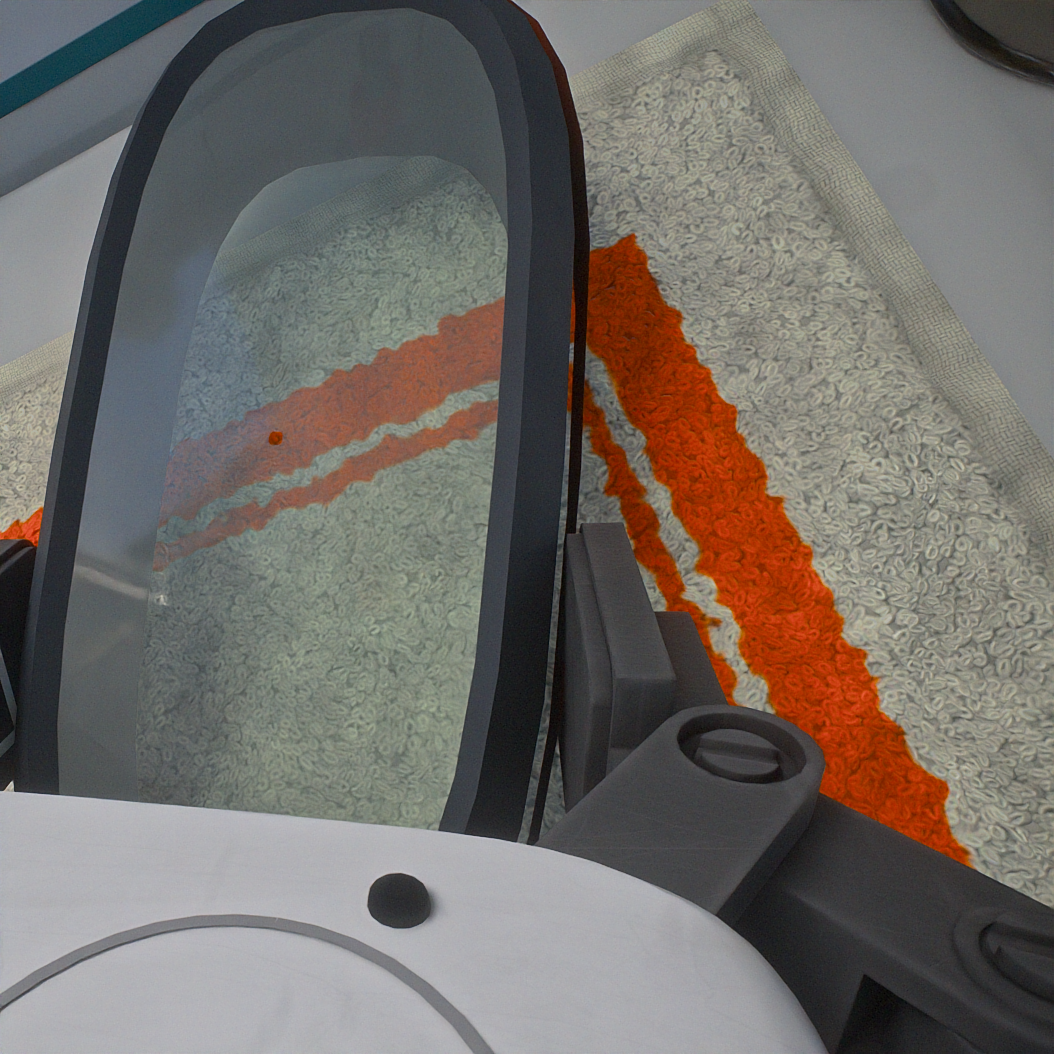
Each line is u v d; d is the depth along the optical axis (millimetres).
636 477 128
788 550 120
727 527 123
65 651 113
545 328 102
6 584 119
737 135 134
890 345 122
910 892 56
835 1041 59
